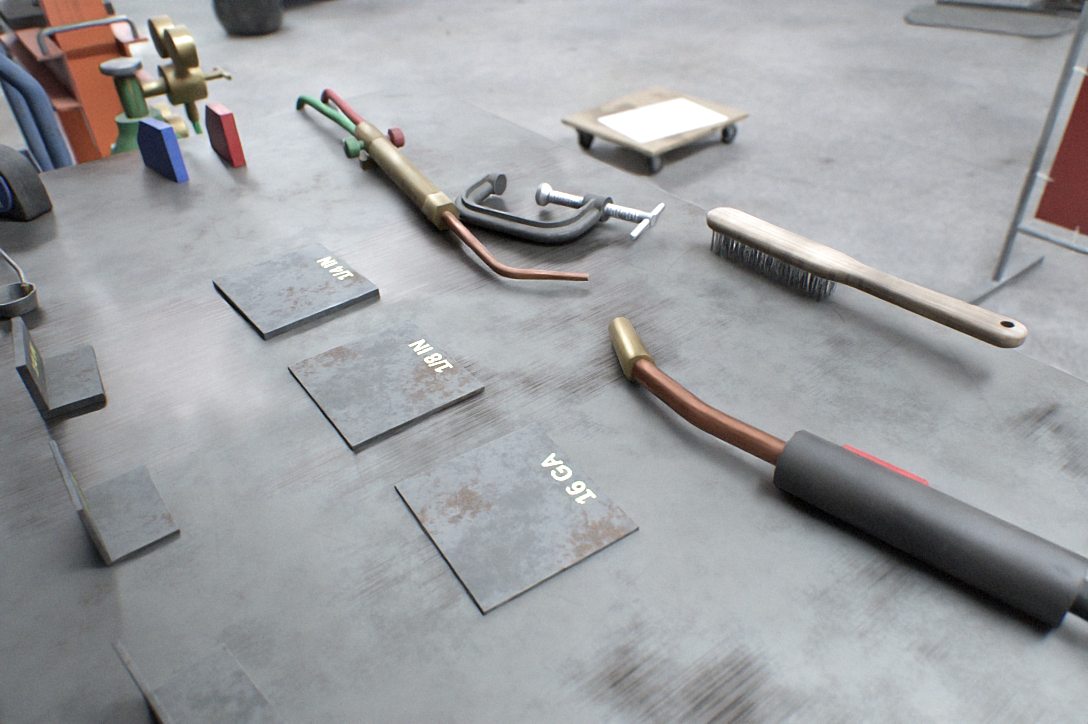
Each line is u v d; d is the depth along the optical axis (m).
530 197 0.807
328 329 0.625
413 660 0.387
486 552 0.436
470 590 0.416
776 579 0.418
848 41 4.402
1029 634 0.387
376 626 0.404
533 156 0.893
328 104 1.063
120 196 0.845
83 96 1.584
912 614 0.398
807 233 2.623
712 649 0.386
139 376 0.584
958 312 0.544
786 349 0.582
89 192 0.856
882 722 0.354
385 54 4.521
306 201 0.818
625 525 0.448
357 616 0.409
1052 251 2.472
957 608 0.400
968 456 0.487
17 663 0.394
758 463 0.488
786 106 3.603
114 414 0.549
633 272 0.679
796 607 0.404
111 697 0.377
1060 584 0.372
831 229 2.640
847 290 0.644
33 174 0.795
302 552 0.444
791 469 0.446
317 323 0.632
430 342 0.600
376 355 0.589
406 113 1.024
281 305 0.644
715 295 0.645
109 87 1.604
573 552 0.434
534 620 0.403
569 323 0.620
